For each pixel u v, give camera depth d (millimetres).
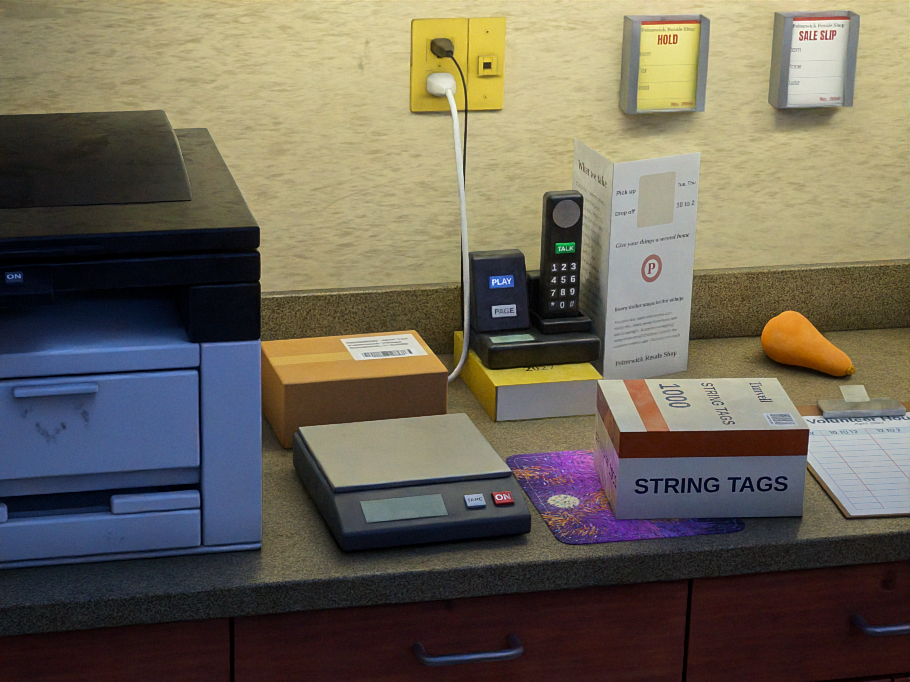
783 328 2797
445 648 2315
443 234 2804
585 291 2772
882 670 2451
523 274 2706
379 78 2718
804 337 2794
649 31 2753
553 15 2743
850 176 2908
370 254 2790
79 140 2345
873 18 2842
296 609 2233
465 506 2320
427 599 2264
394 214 2780
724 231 2893
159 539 2251
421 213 2788
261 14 2658
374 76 2716
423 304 2807
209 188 2292
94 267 2146
